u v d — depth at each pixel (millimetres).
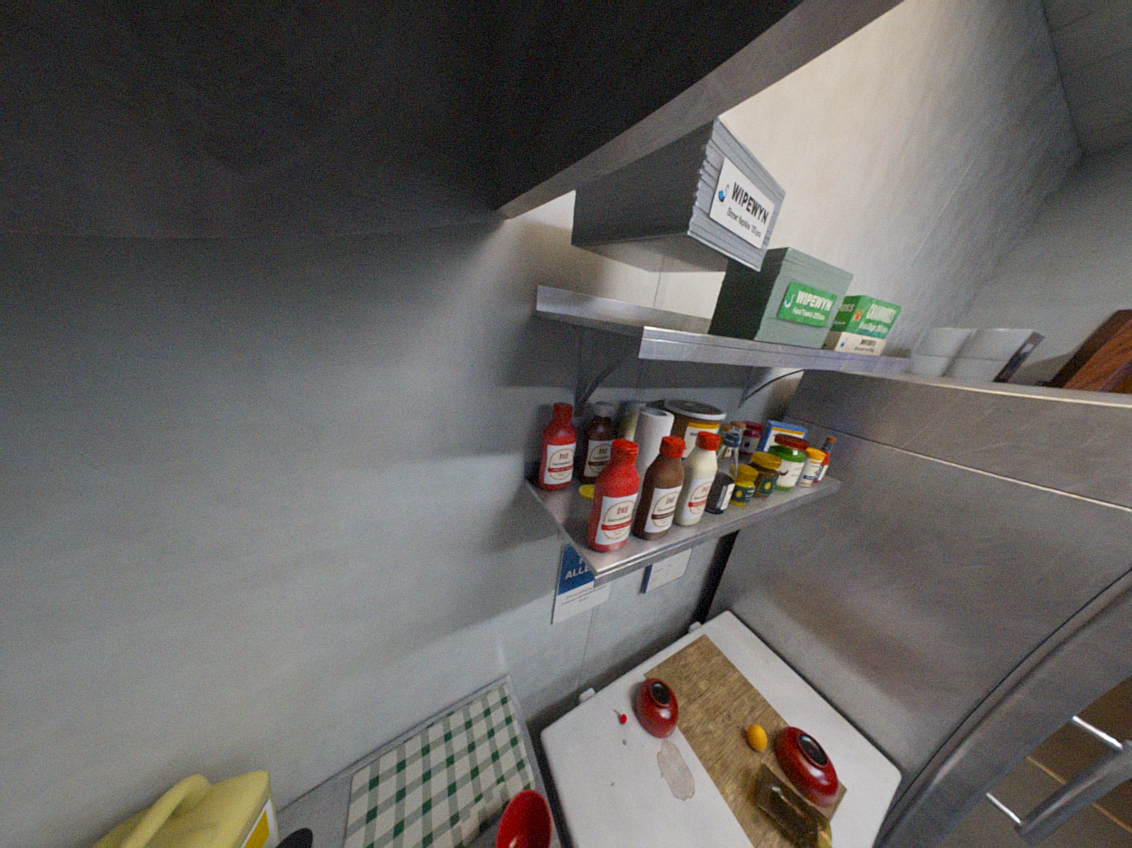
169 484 424
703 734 916
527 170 361
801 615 1100
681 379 845
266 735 622
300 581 541
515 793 718
